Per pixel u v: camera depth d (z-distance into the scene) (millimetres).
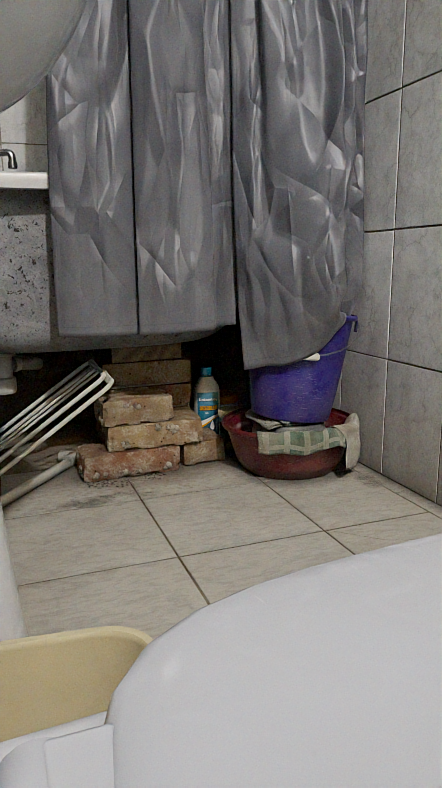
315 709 141
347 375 1665
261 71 1347
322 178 1321
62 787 132
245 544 1183
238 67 1350
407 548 230
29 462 1696
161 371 1722
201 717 143
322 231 1332
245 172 1394
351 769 123
